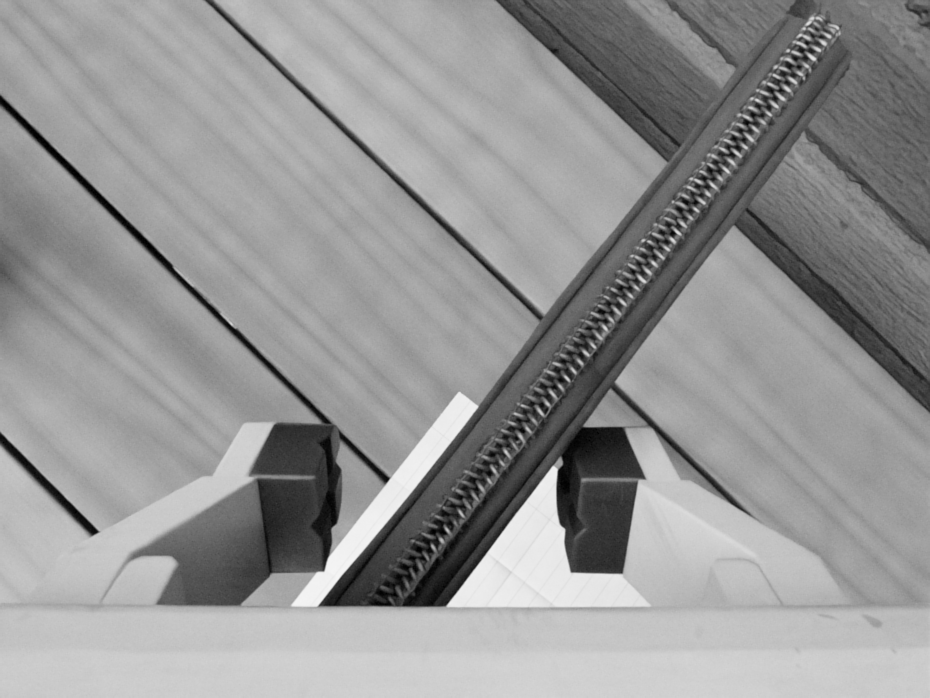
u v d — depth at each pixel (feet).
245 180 1.035
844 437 1.070
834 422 1.071
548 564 1.004
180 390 0.988
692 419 1.051
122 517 0.959
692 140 0.316
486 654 0.169
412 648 0.170
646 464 0.305
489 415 0.298
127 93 1.035
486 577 0.993
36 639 0.169
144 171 1.023
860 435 1.073
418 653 0.169
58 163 1.014
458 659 0.167
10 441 0.960
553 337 0.301
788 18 0.325
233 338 1.005
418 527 0.291
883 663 0.169
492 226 1.061
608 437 0.328
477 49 1.095
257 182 1.036
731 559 0.241
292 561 0.309
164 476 0.971
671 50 0.971
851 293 1.096
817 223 1.025
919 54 0.691
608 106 1.105
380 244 1.041
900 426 1.081
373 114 1.066
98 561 0.230
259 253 1.023
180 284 1.008
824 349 1.085
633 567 0.308
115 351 0.987
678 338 1.065
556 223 1.071
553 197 1.076
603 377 0.300
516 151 1.080
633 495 0.298
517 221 1.065
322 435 0.322
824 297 1.164
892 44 0.706
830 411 1.073
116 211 1.119
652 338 1.062
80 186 1.013
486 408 0.300
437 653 0.169
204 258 1.015
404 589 0.281
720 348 1.070
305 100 1.059
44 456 0.960
